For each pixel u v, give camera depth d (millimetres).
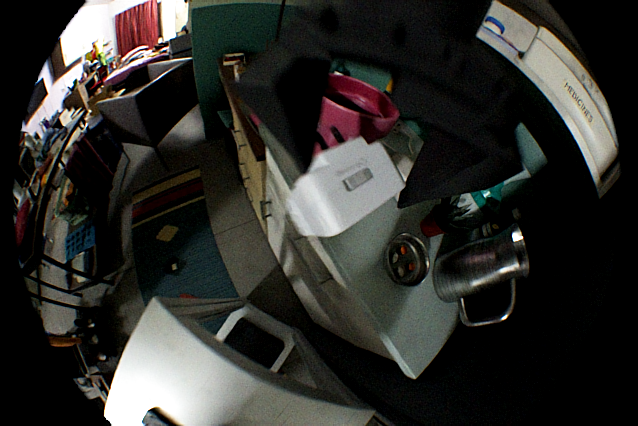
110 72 1380
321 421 97
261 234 1062
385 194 99
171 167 1120
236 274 896
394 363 236
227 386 106
